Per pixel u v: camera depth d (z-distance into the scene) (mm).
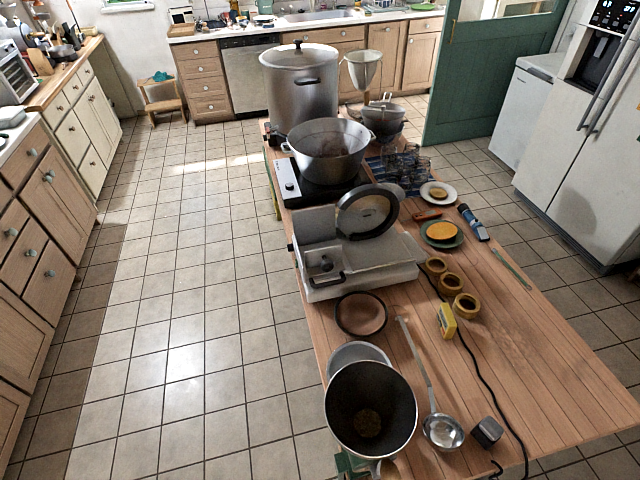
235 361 1844
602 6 1775
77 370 1842
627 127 1773
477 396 808
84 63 3007
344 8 3789
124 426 1629
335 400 547
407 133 3581
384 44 3704
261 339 1932
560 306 2011
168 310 2097
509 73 3049
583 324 1922
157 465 1509
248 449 1541
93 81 3121
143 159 3409
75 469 1508
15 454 1560
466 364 867
